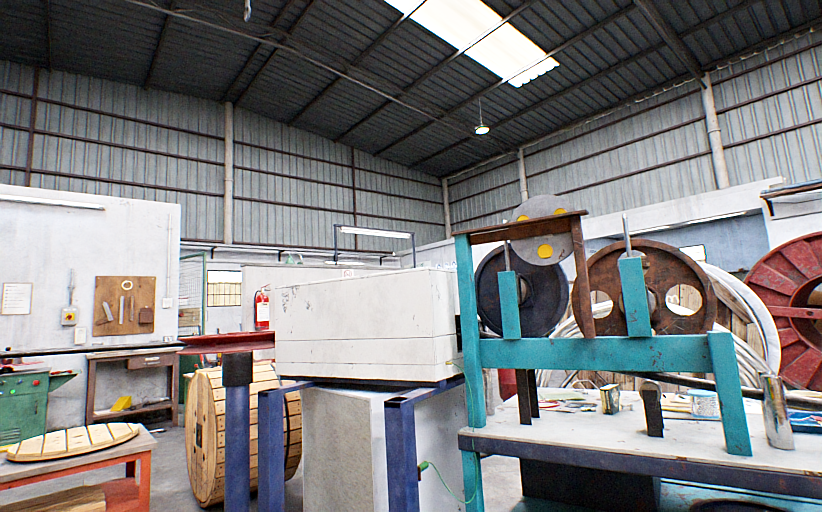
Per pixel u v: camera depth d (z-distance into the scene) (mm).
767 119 7822
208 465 2353
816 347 3938
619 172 9888
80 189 7811
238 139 9948
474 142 11747
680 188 8879
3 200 4166
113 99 8374
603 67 8466
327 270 5369
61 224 4432
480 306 1574
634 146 9656
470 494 1334
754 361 1583
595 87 9137
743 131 8093
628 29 7427
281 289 1845
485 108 10014
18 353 1656
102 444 2228
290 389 1615
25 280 4180
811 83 7398
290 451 2501
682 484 1650
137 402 4623
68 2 6285
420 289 1447
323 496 1659
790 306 4030
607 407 1460
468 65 8451
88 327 4446
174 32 7242
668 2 6826
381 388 1620
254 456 2355
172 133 9011
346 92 9456
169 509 2431
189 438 2713
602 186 10215
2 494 2822
